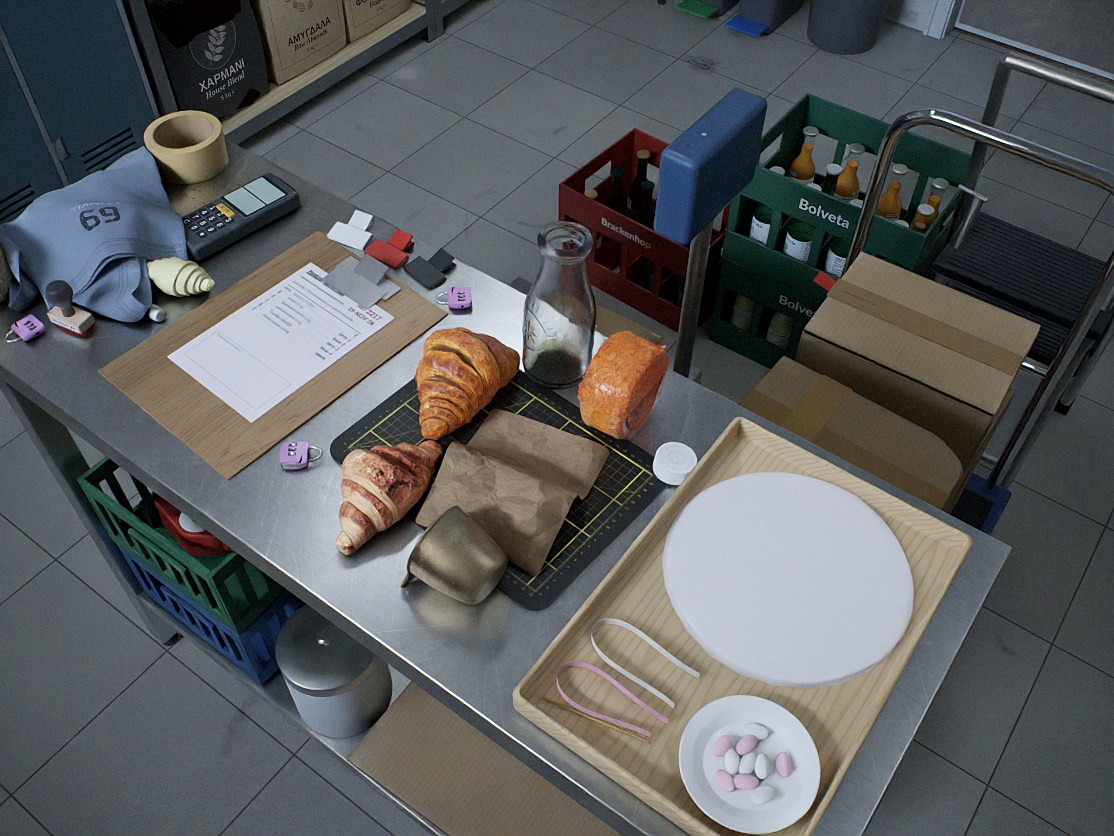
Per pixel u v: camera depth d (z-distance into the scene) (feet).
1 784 5.588
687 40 10.784
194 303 3.936
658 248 7.502
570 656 2.976
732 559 3.183
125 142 8.193
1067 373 6.168
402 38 10.301
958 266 6.182
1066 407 7.401
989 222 6.455
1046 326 6.934
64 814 5.490
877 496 3.308
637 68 10.411
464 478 3.251
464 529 3.010
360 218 4.222
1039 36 10.527
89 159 8.812
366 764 4.901
